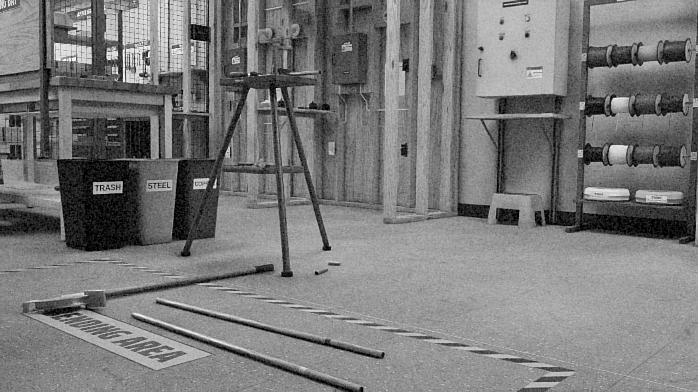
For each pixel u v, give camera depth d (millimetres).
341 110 6018
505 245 3755
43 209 5352
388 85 4655
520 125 4941
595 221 4599
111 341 1840
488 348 1830
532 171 4895
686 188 4205
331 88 6157
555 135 4761
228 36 7103
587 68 4408
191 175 3734
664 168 4287
